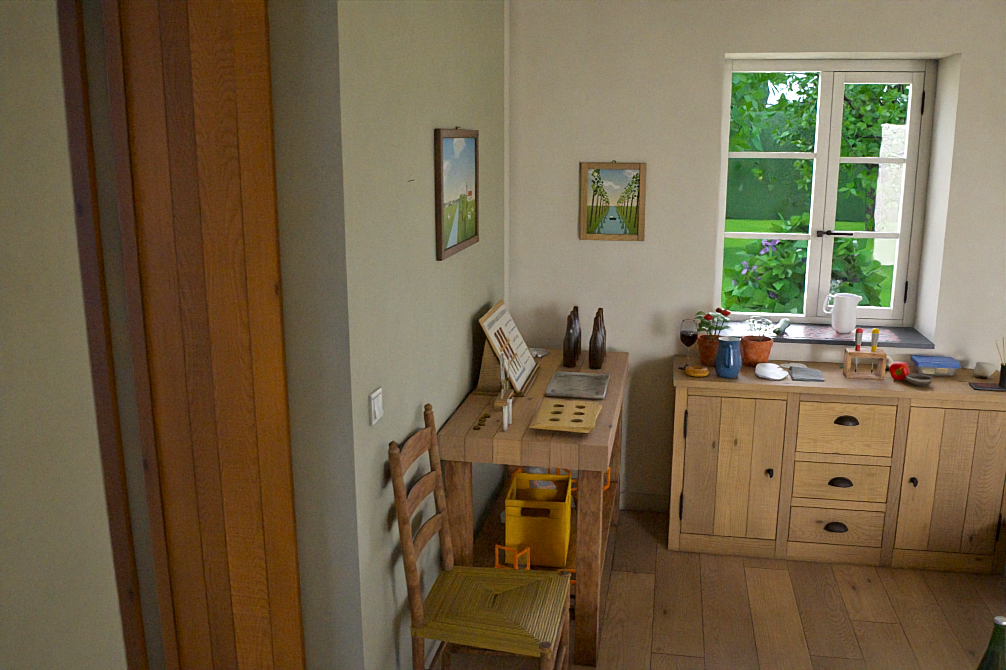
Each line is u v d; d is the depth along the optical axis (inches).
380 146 88.98
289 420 85.69
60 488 43.07
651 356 162.25
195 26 78.09
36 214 40.62
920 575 142.10
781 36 145.79
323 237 80.93
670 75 150.80
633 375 163.72
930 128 156.21
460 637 95.08
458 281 124.51
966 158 143.99
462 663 119.22
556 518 126.17
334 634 90.25
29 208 40.13
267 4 76.98
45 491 41.98
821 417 141.96
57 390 42.62
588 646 117.71
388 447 95.79
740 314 170.47
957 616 129.32
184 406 86.90
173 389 86.74
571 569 126.71
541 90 155.77
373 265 88.48
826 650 121.36
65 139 42.36
